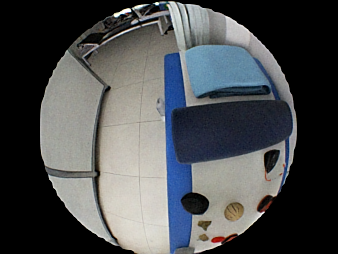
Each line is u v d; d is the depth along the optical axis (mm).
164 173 979
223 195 296
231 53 349
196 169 342
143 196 950
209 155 287
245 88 328
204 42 870
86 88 970
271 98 336
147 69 1391
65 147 672
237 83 303
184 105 415
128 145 1130
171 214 314
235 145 265
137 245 712
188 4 282
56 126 571
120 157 1112
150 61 1435
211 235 240
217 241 181
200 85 363
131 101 1281
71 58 570
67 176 605
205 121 283
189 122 292
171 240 269
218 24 483
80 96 890
